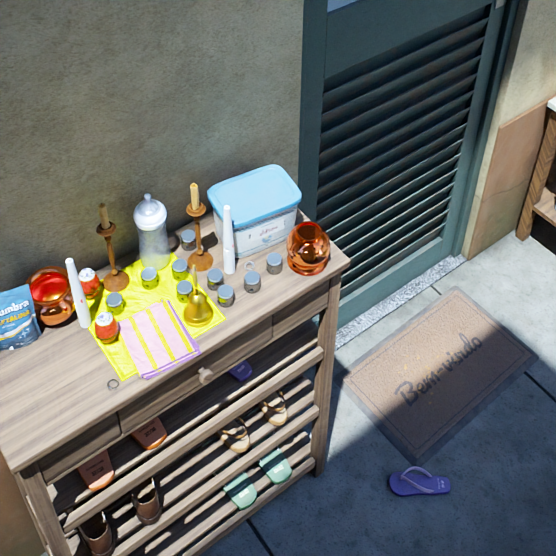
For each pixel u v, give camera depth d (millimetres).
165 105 1457
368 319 2557
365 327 2532
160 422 1608
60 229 1451
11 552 1885
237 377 1697
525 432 2275
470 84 2262
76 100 1320
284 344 1781
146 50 1360
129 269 1557
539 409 2333
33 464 1292
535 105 2474
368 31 1804
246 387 1695
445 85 2184
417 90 2077
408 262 2588
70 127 1342
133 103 1404
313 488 2129
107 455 1550
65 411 1319
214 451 1836
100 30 1277
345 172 2089
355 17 1747
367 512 2084
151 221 1465
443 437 2246
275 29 1538
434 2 1911
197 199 1462
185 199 1633
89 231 1502
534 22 2191
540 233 2885
